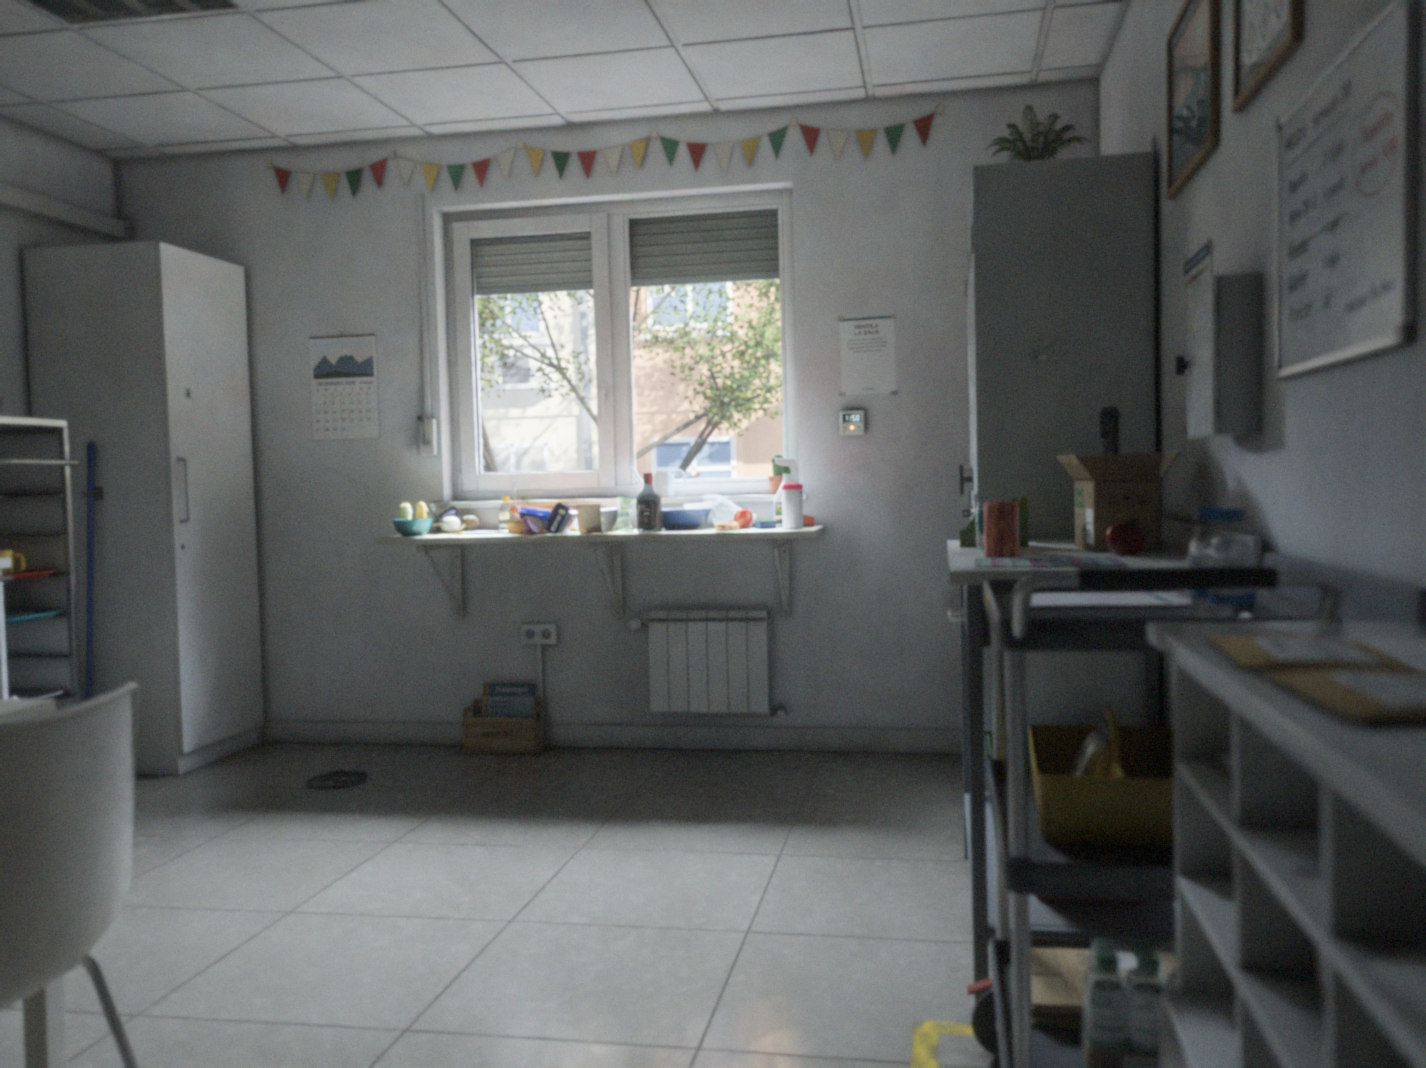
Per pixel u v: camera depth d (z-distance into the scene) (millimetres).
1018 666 1681
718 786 4301
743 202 4883
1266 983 1160
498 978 2683
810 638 4815
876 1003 2506
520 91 4483
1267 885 1182
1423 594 1505
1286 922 1181
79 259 4684
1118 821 1814
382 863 3527
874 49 4143
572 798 4191
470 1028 2442
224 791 4435
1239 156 2443
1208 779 1366
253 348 5214
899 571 4736
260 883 3383
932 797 4085
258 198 5176
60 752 1632
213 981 2719
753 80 4424
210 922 3090
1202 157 2707
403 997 2599
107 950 2926
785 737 4839
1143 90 3562
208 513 4886
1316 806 1170
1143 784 1799
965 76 4471
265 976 2736
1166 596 2105
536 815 3989
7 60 4079
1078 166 3342
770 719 4862
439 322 5068
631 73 4315
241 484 5117
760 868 3386
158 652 4702
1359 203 1726
